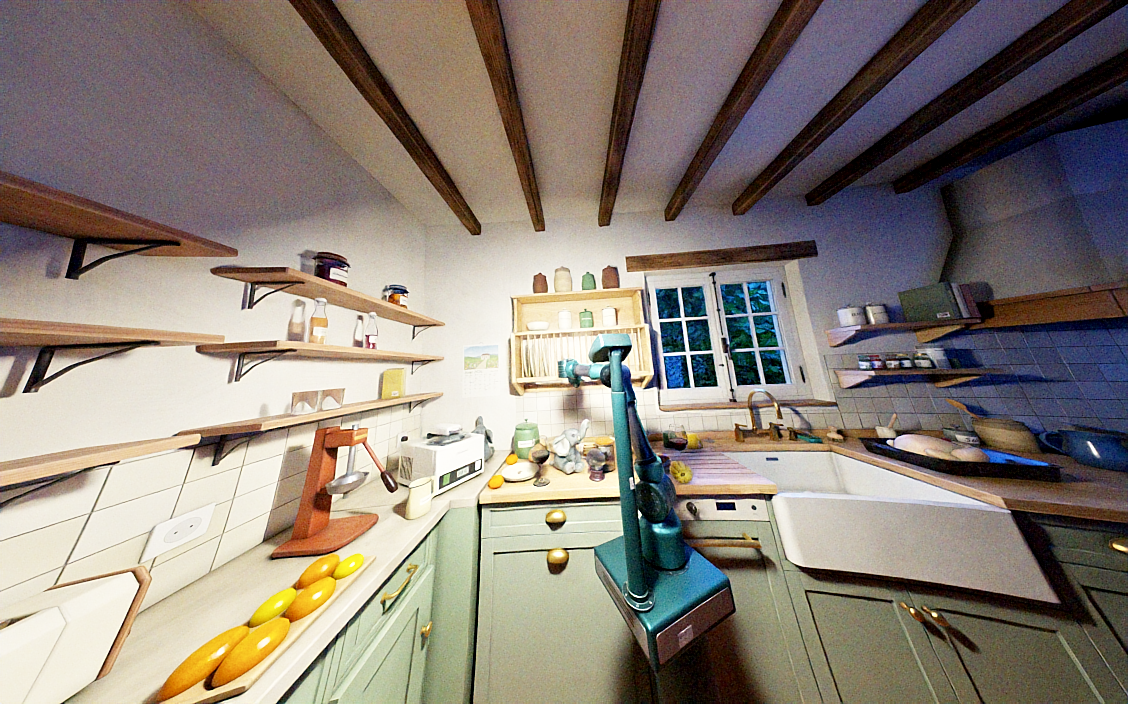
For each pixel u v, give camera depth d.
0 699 0.548
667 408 1.705
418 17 0.927
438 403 1.795
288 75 1.096
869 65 1.174
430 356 1.602
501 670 1.015
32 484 0.654
